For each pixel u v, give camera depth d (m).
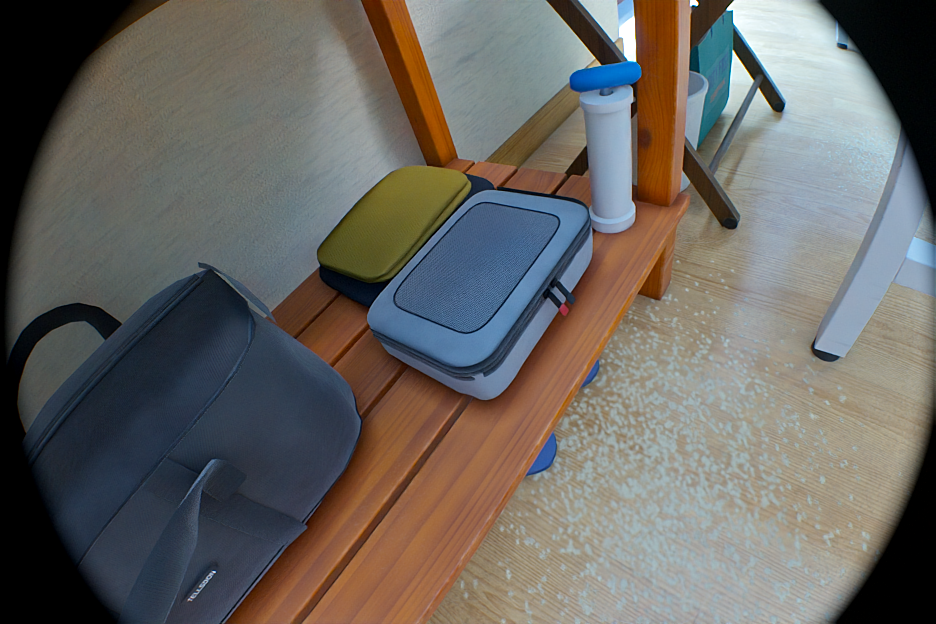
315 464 0.352
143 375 0.282
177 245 0.533
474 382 0.384
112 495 0.236
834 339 0.507
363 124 0.697
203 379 0.278
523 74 0.979
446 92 0.814
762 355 0.579
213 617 0.305
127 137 0.441
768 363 0.569
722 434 0.528
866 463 0.445
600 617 0.439
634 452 0.549
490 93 0.914
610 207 0.515
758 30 1.286
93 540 0.222
